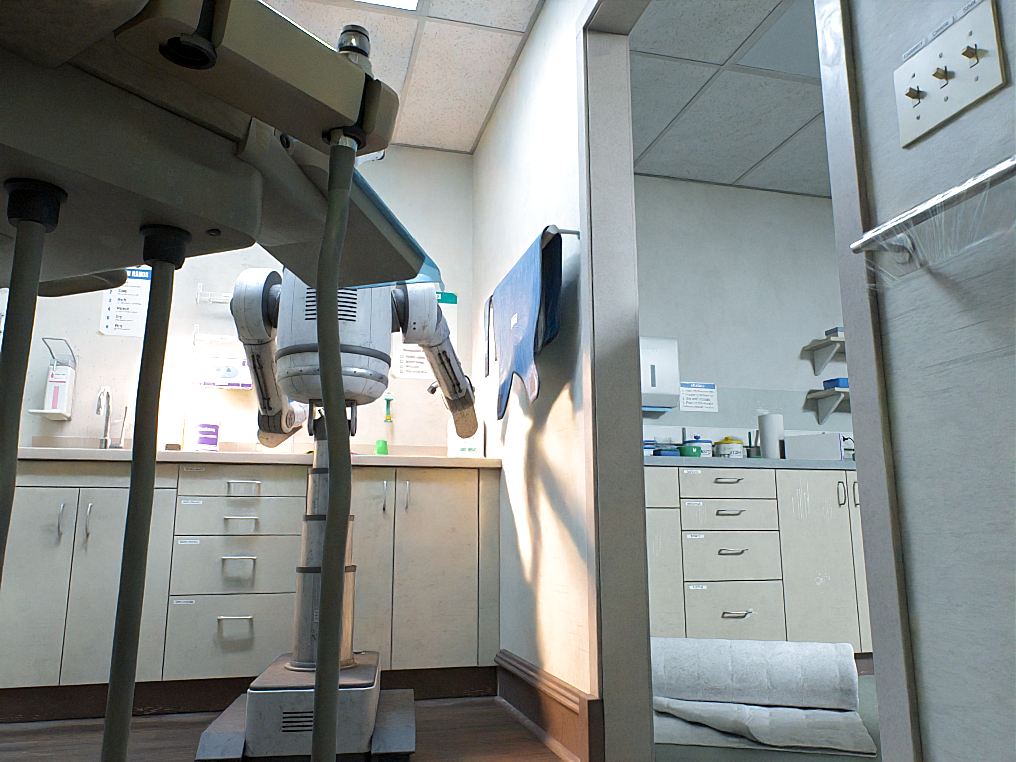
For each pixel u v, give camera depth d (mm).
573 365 2292
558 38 2594
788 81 3272
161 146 353
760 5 2801
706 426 3935
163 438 3270
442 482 2995
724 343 4054
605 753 1925
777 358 4120
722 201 4219
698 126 3632
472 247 3794
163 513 2722
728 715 2365
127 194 342
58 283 522
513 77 3163
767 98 3400
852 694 2467
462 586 2939
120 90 340
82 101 325
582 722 1967
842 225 1143
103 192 337
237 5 315
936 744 950
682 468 3227
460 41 2999
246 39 320
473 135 3708
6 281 454
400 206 3738
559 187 2505
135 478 354
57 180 325
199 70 332
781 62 3136
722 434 3916
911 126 1032
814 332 4211
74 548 2631
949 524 947
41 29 290
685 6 2805
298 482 2858
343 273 543
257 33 324
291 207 431
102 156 330
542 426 2556
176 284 3403
